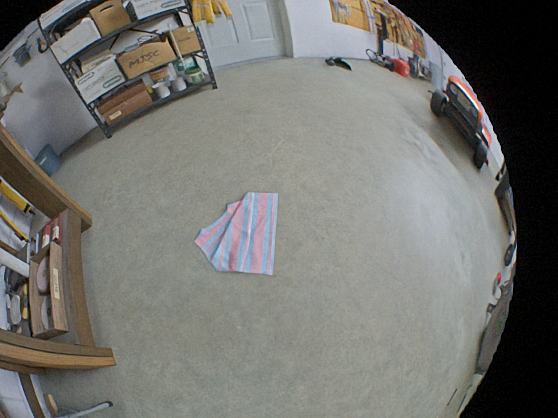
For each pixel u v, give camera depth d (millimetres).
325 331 617
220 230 838
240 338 668
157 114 1340
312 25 1099
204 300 744
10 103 697
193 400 599
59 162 1463
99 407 538
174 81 1199
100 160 1256
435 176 718
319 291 676
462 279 476
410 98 1066
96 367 632
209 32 1191
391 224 700
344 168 849
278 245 772
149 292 796
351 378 520
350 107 1038
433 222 640
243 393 585
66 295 629
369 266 664
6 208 944
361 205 763
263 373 604
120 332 749
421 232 645
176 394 616
